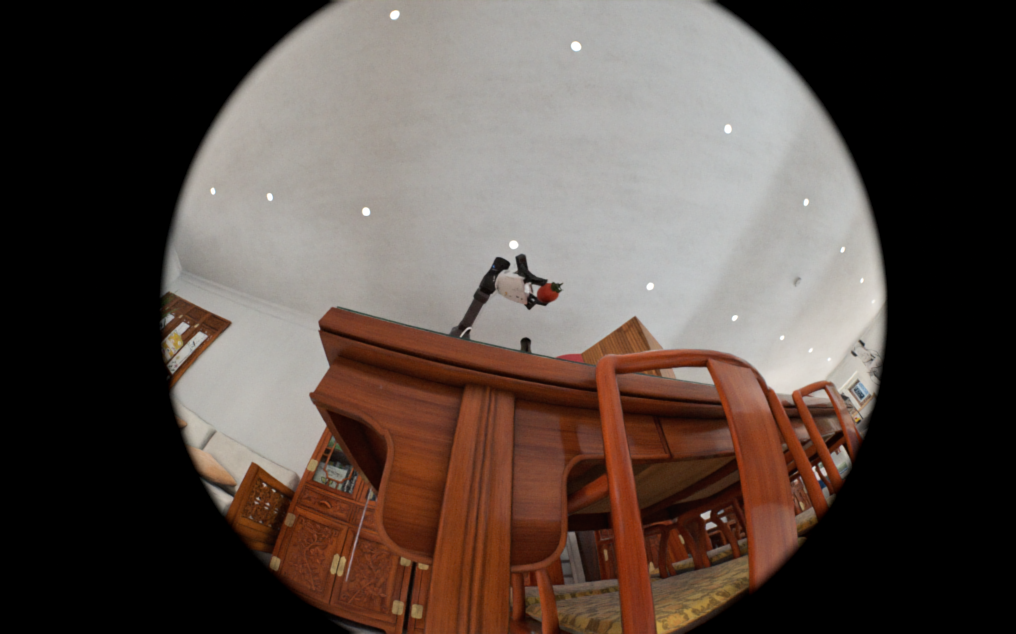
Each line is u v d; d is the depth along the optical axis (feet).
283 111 4.189
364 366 1.039
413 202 6.182
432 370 1.067
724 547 2.083
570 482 1.753
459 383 1.115
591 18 3.507
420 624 2.402
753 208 5.891
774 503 0.663
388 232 6.647
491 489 0.760
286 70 3.493
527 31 3.781
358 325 1.053
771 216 5.949
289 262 7.034
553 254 7.109
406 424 0.900
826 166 4.514
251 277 7.300
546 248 7.005
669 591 0.757
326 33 3.171
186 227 5.511
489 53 4.097
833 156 4.221
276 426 5.170
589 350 2.636
